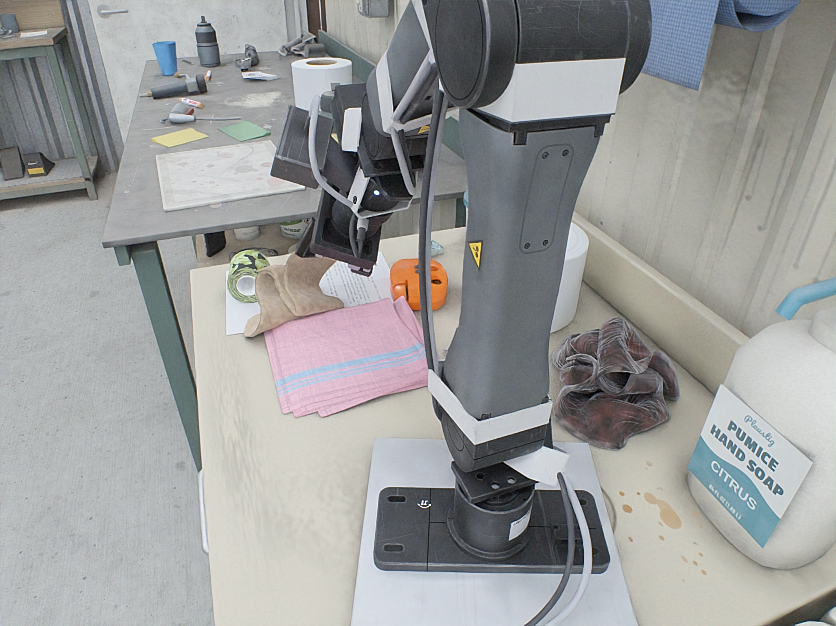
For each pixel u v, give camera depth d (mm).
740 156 607
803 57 521
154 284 943
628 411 578
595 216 844
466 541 448
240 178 1047
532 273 325
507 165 278
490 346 350
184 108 1405
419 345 684
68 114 2980
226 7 3036
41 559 1376
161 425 1774
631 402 607
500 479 428
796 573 452
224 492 519
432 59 309
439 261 886
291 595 438
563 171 289
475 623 412
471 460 399
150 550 1409
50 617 1254
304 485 528
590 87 264
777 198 579
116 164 3638
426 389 641
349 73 1463
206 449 563
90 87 3344
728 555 468
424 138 497
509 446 402
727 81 608
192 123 1375
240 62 1861
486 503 430
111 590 1316
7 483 1568
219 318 753
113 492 1555
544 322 352
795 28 522
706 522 495
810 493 402
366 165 525
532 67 248
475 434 381
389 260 888
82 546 1411
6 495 1533
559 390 641
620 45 257
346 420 599
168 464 1644
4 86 3204
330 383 633
